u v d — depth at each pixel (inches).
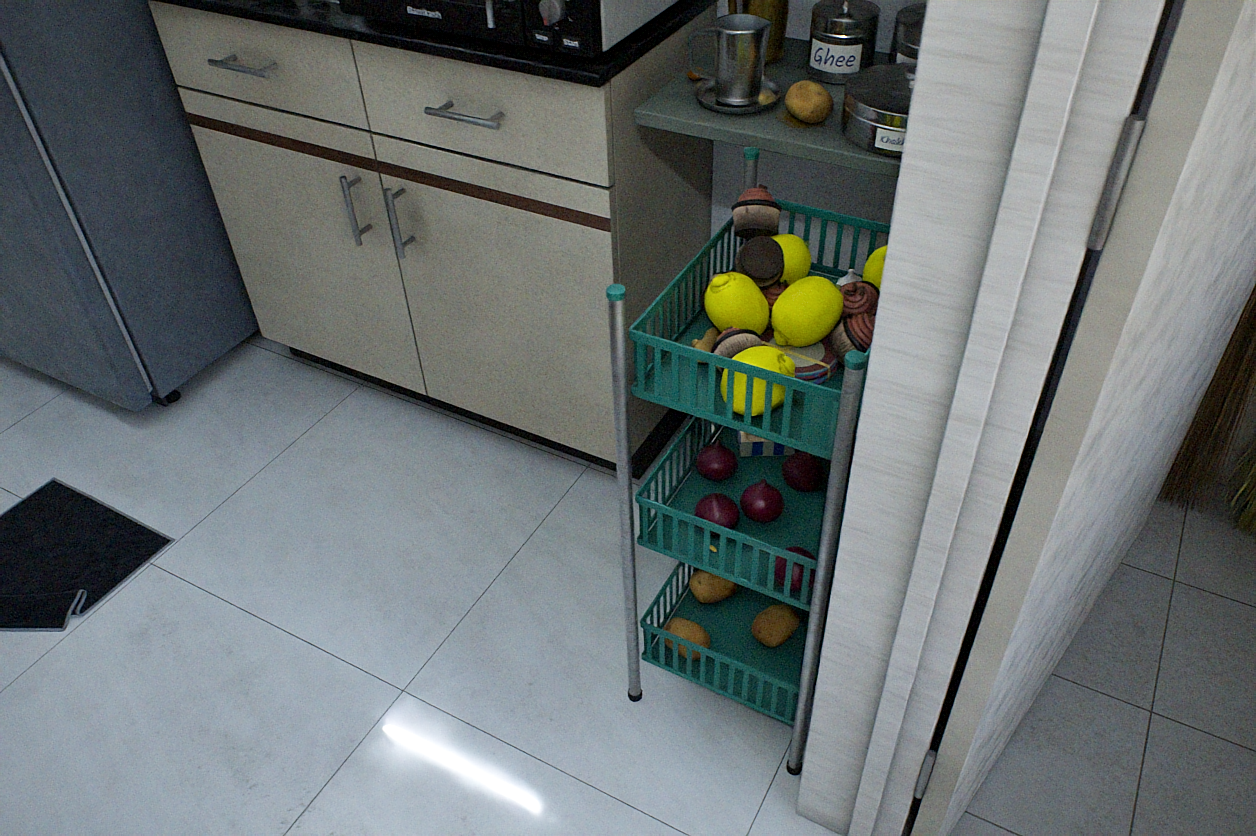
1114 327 29.84
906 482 37.75
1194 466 72.02
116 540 74.63
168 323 82.53
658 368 44.91
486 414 78.63
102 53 70.55
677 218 69.28
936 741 60.17
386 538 74.12
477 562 72.07
